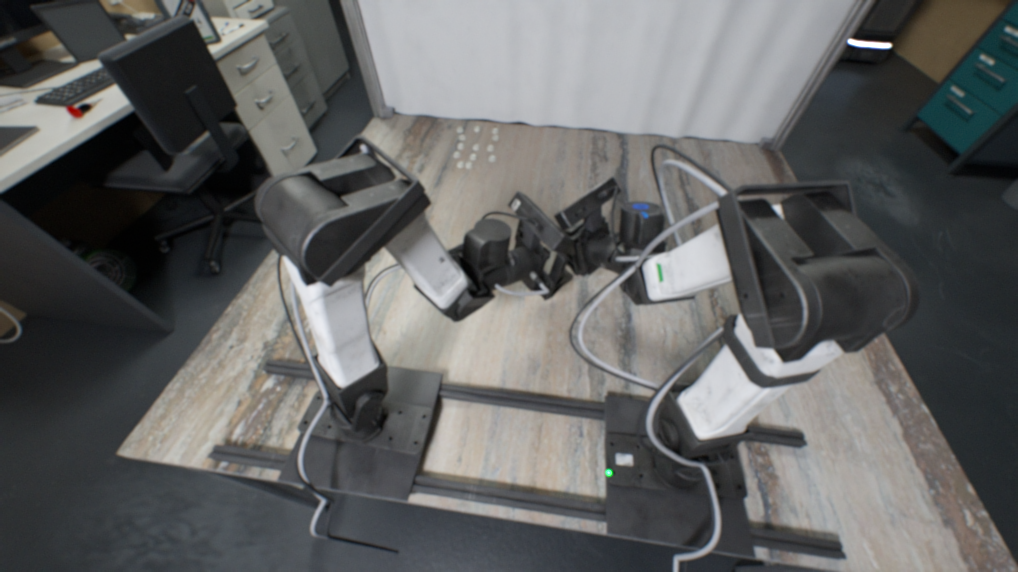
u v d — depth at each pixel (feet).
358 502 3.850
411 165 3.518
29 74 4.527
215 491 3.893
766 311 0.900
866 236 0.905
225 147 5.012
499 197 3.235
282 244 1.025
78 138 3.786
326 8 8.828
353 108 9.166
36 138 3.704
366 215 1.016
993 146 7.187
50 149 3.587
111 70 3.674
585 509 1.714
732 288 2.630
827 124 9.030
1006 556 1.672
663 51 3.324
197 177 4.876
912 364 4.957
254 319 2.404
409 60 3.705
